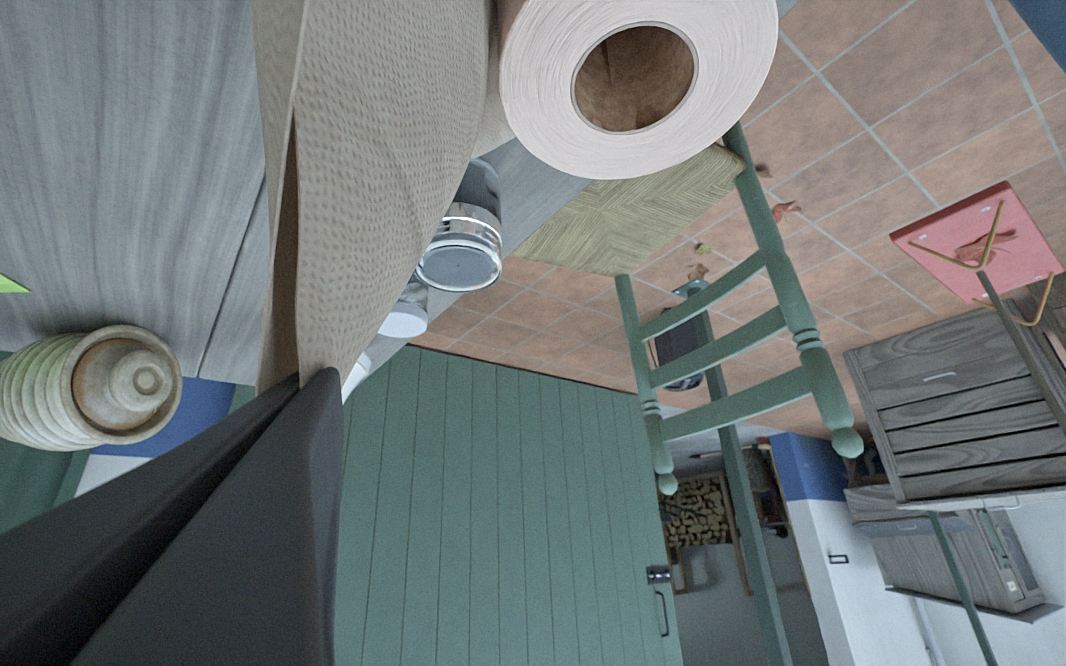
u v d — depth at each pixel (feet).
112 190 1.185
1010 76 3.943
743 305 7.356
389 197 0.356
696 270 6.367
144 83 0.937
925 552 13.226
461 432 7.850
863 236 5.876
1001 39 3.647
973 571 12.385
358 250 0.325
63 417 1.607
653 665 8.326
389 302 0.377
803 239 5.870
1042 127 4.452
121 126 1.022
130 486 0.178
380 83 0.342
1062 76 3.968
